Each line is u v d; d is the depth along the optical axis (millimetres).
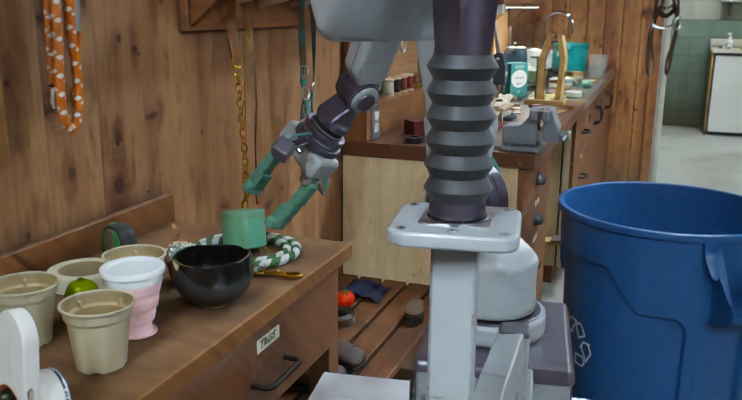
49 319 1057
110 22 1461
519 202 2408
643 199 2556
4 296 1006
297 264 1402
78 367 983
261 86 2028
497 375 579
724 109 8381
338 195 2589
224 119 1872
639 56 5627
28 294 1013
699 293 2010
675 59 8994
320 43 2344
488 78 366
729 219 2421
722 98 8364
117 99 1500
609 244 2079
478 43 358
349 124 1071
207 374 1078
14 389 803
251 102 1986
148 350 1050
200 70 1755
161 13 1604
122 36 1497
